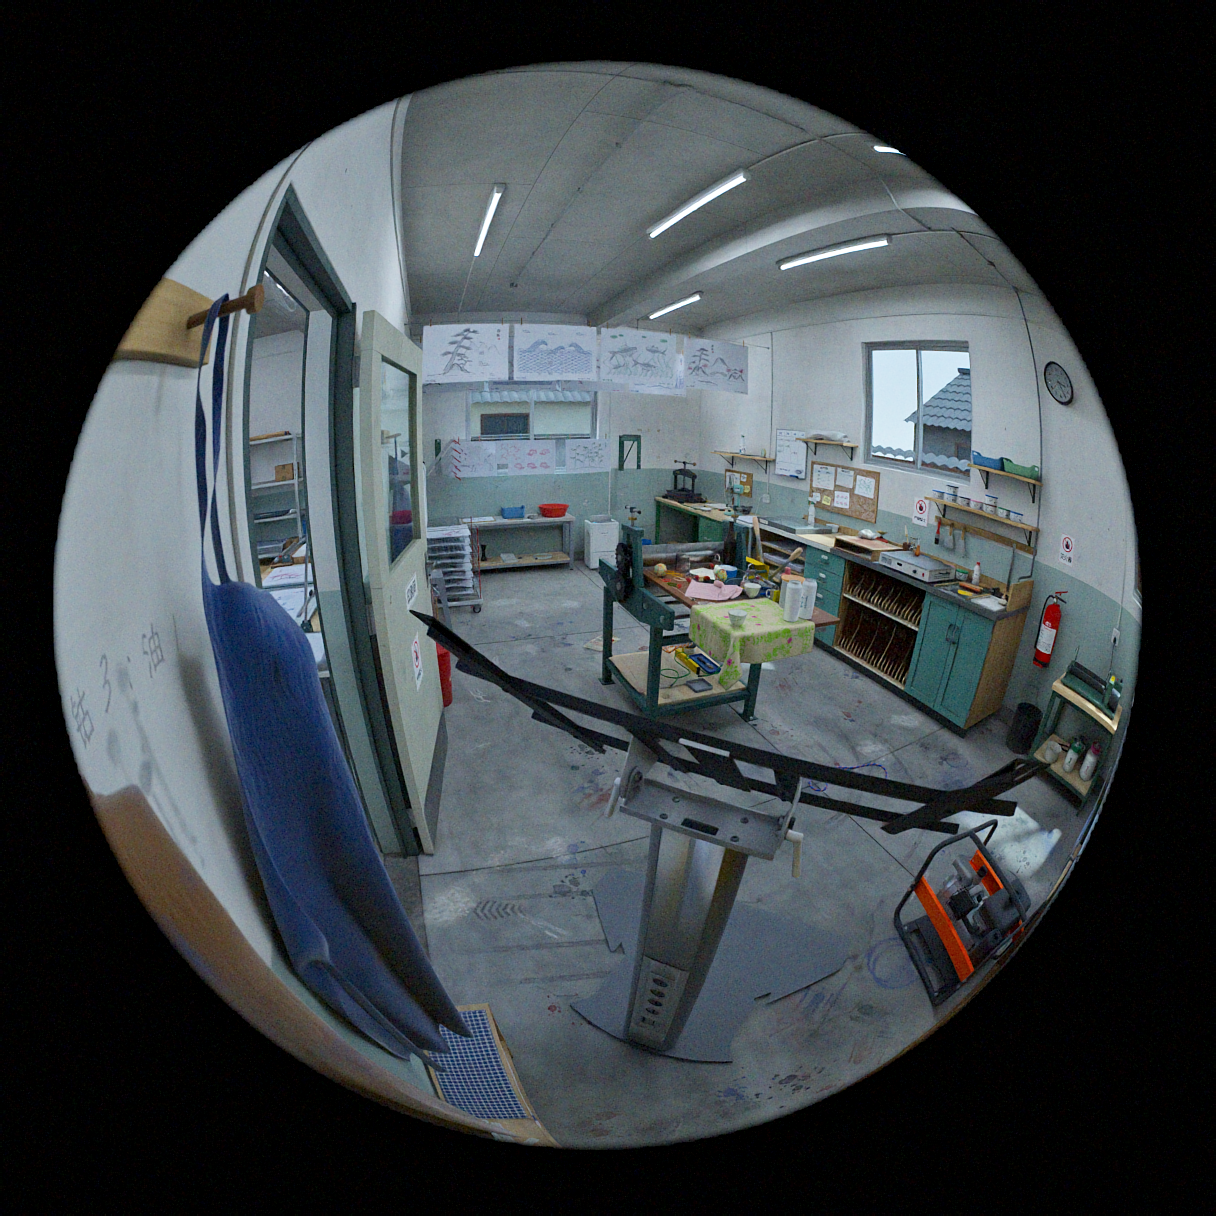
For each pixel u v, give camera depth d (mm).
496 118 1216
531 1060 995
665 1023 934
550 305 4991
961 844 1693
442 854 1879
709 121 1221
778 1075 843
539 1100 822
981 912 1004
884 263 2505
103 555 198
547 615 4596
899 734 2661
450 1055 687
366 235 1180
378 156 919
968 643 2436
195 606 371
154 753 249
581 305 5014
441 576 4104
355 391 1407
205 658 384
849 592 3548
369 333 1232
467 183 1912
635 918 1588
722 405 5804
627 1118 742
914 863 1672
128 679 229
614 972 1353
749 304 4495
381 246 1589
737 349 4646
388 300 2193
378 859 464
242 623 350
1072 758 1665
